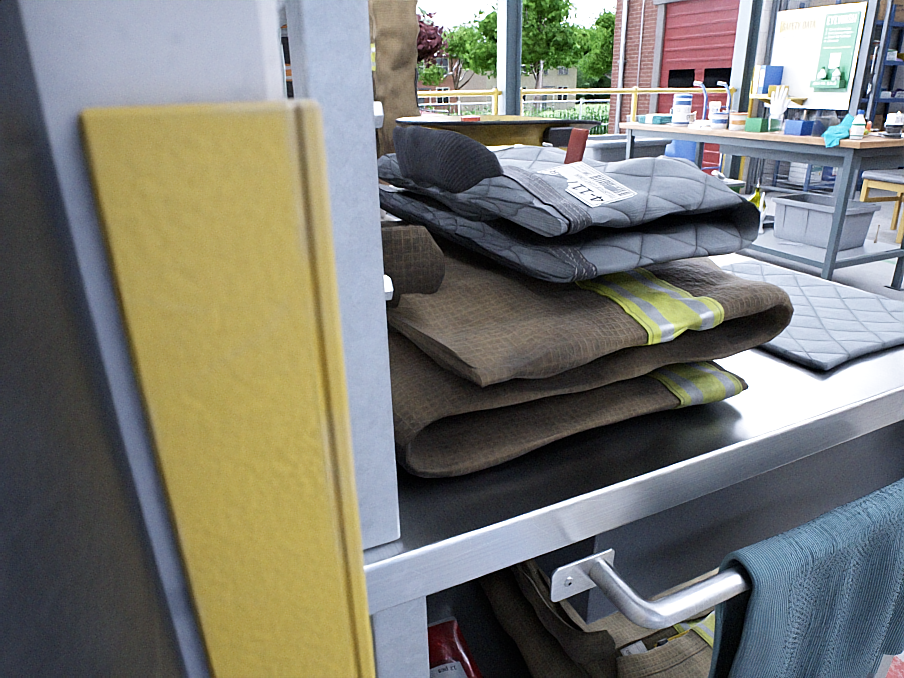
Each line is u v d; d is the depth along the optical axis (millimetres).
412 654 415
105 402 86
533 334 418
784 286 824
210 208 86
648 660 821
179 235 85
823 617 488
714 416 514
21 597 62
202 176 84
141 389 91
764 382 570
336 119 278
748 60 6147
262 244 91
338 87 274
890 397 549
